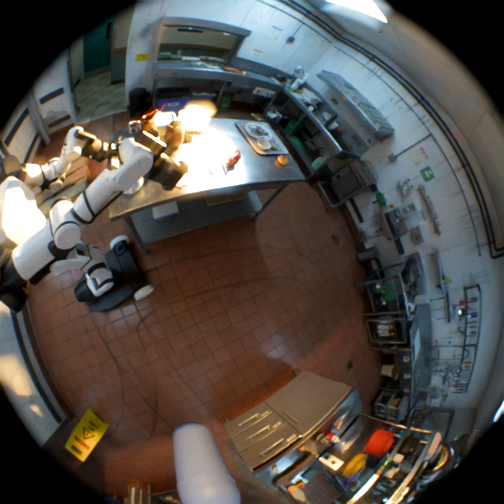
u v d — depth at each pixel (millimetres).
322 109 2299
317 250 2407
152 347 1262
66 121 820
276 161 1193
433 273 1794
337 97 1936
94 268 698
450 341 1503
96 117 1264
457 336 1378
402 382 1918
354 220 2897
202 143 945
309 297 2146
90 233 1183
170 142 773
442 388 1472
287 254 2149
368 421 862
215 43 1595
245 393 1501
